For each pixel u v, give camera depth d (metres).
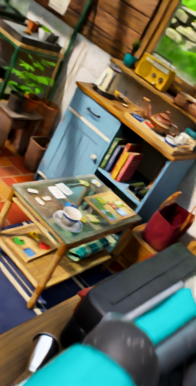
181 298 0.074
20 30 2.806
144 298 0.659
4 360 0.575
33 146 2.844
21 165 2.942
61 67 3.079
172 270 0.776
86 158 2.566
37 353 0.567
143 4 2.638
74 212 1.779
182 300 0.074
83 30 2.953
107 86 2.433
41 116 2.939
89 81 2.978
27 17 3.271
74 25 2.996
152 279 0.714
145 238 2.286
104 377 0.057
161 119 2.332
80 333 0.615
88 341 0.067
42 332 0.596
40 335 0.596
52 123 3.110
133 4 2.682
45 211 2.600
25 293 1.921
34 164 2.892
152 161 2.728
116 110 2.392
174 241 2.293
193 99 2.405
